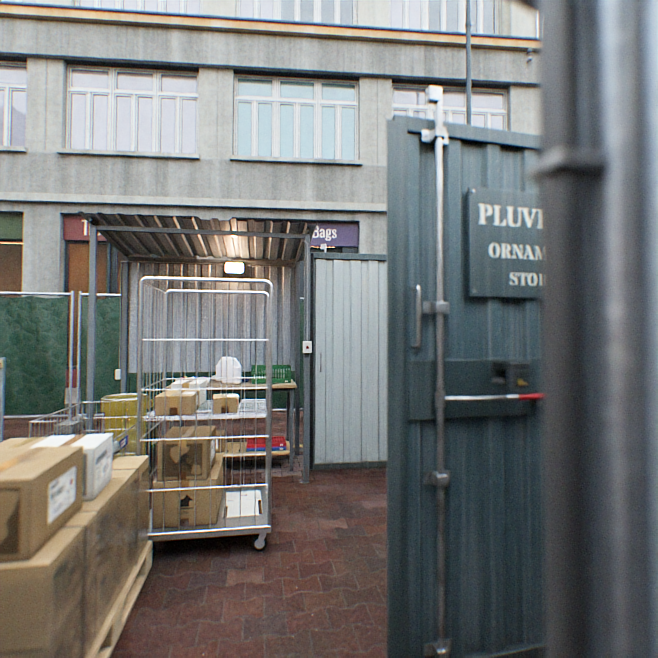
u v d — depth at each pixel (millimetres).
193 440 2552
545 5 540
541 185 544
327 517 3034
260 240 4099
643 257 489
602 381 527
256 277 4659
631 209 505
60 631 1318
